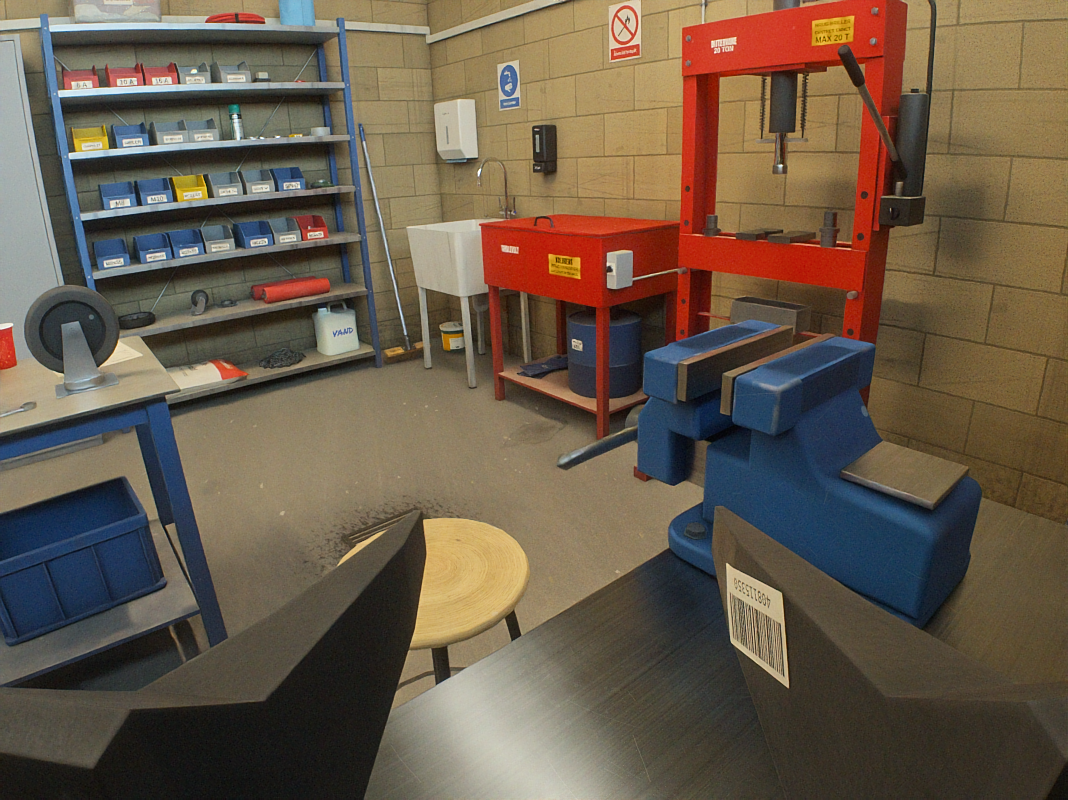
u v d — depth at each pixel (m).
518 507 2.357
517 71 3.499
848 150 2.232
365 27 3.793
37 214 2.647
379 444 2.938
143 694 0.066
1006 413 2.017
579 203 3.377
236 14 3.061
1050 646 0.388
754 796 0.313
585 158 3.265
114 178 3.176
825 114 2.263
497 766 0.340
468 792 0.325
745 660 0.105
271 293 3.562
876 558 0.414
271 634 0.082
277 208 3.758
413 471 2.667
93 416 1.292
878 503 0.411
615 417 3.123
